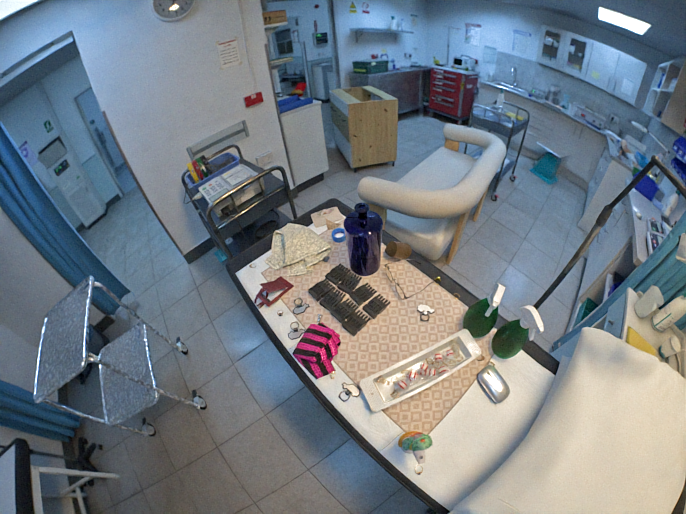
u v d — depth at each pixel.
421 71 3.242
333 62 2.776
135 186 3.319
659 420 0.157
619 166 1.308
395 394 0.545
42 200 0.733
